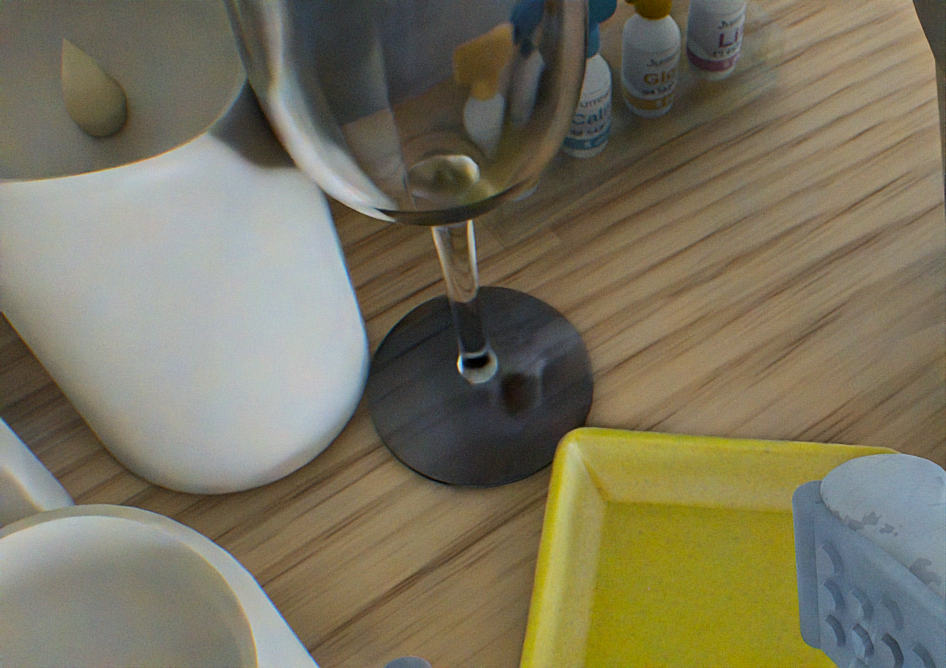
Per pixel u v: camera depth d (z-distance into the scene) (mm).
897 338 376
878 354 373
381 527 325
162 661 230
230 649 228
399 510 328
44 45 251
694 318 367
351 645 311
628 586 323
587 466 331
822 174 397
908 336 377
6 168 240
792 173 395
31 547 216
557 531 314
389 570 321
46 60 251
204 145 227
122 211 221
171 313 250
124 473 318
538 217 373
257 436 302
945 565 107
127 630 231
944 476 117
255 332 273
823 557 114
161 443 292
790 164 396
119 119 244
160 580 229
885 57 422
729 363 363
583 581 319
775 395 361
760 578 328
